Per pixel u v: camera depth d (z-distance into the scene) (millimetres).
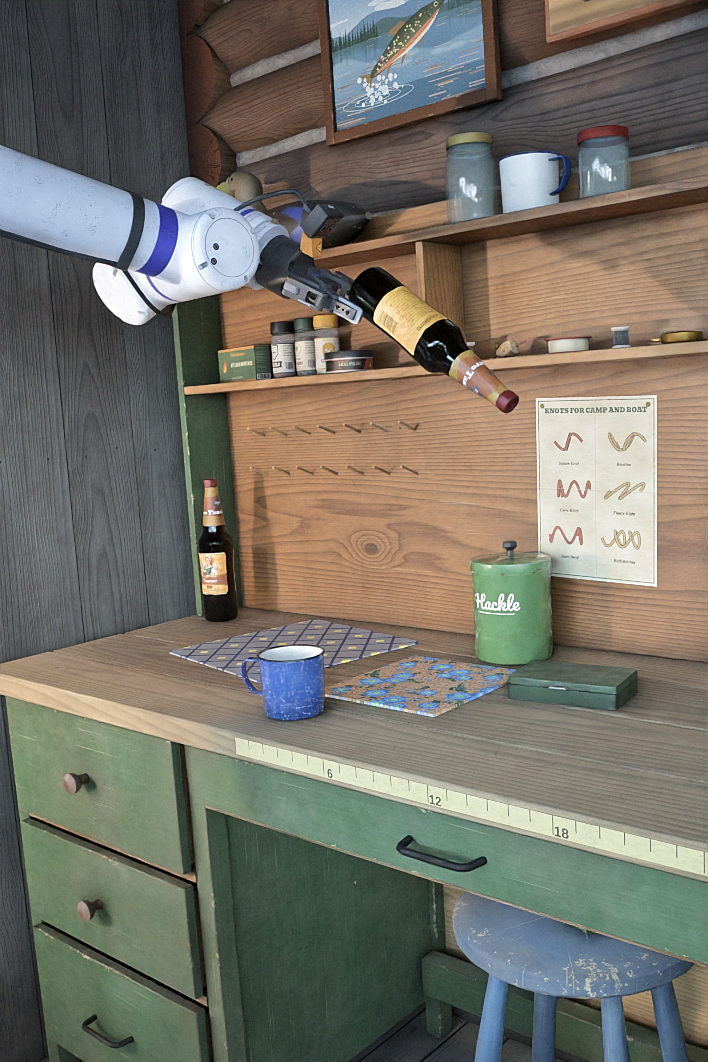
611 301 1484
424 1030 1913
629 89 1457
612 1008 1235
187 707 1411
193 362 1987
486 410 1652
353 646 1696
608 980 1185
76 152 1871
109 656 1744
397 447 1784
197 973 1471
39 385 1834
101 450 1940
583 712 1279
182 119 2053
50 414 1854
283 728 1293
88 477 1921
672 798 994
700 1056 1494
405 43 1678
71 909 1663
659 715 1248
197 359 1994
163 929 1495
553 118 1543
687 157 1380
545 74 1577
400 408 1767
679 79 1408
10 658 1812
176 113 2041
